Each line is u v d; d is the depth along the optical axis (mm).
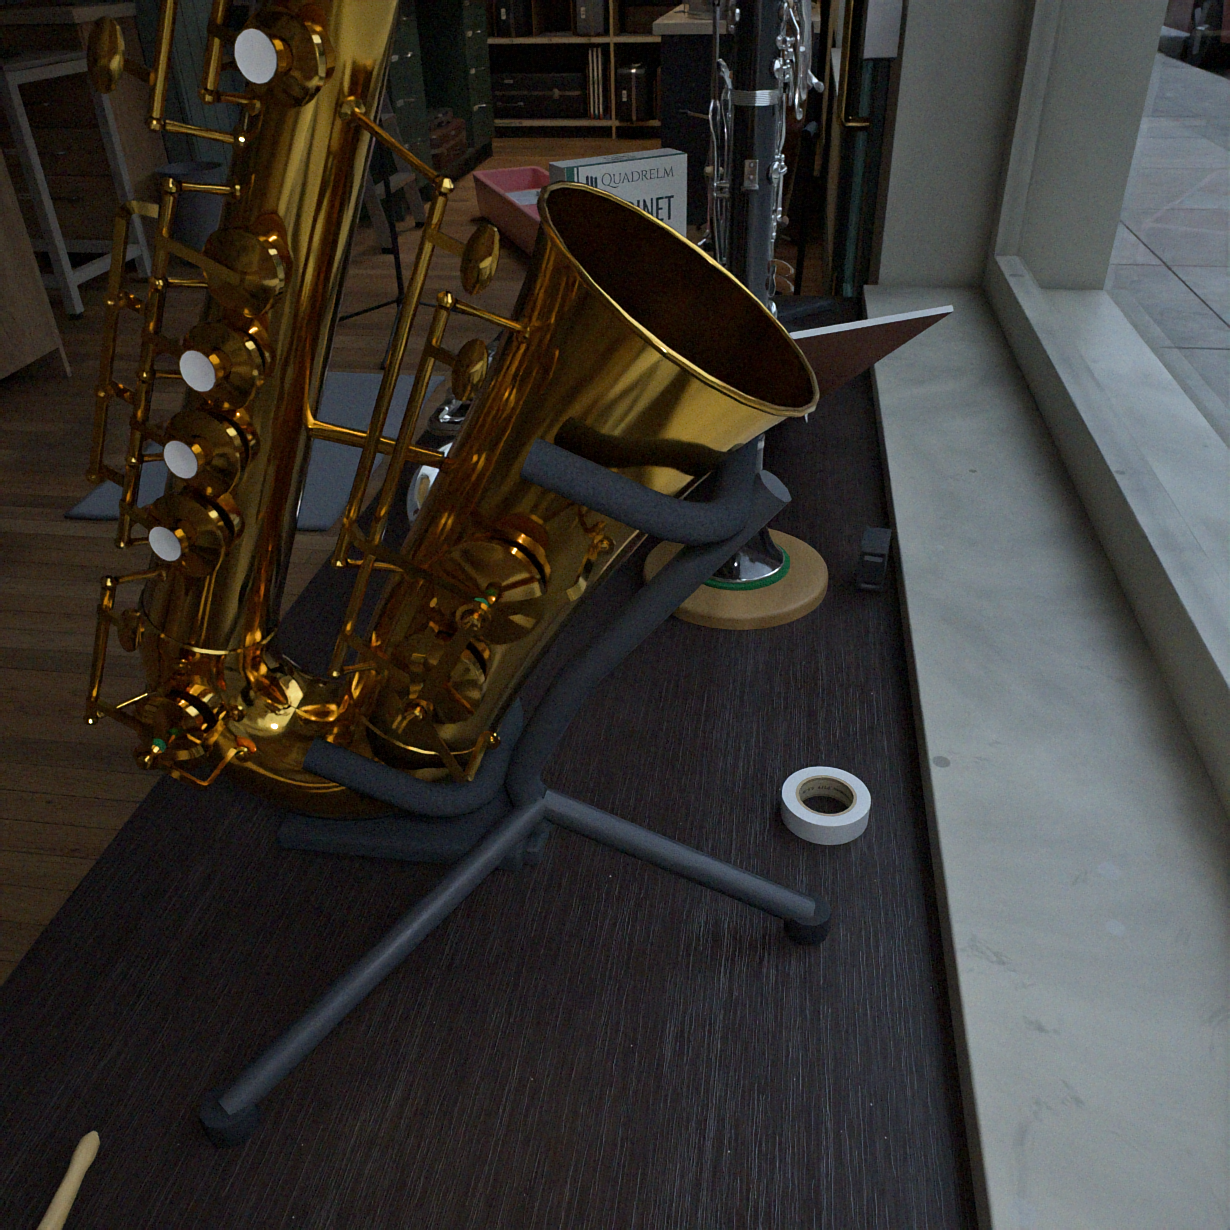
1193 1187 426
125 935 577
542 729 512
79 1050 518
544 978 547
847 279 2592
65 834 1501
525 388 386
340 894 598
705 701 740
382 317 3485
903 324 859
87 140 3754
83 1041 522
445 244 347
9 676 1826
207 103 354
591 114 6280
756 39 651
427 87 5382
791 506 983
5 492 2437
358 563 432
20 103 3194
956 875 567
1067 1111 454
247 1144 476
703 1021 524
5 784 1592
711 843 625
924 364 1217
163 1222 448
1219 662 629
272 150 368
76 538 2242
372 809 523
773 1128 477
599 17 5967
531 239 3934
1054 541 867
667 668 773
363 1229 443
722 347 452
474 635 420
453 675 434
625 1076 500
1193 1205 420
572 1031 521
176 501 429
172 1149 474
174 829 645
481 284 348
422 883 604
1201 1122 448
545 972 551
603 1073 501
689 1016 527
